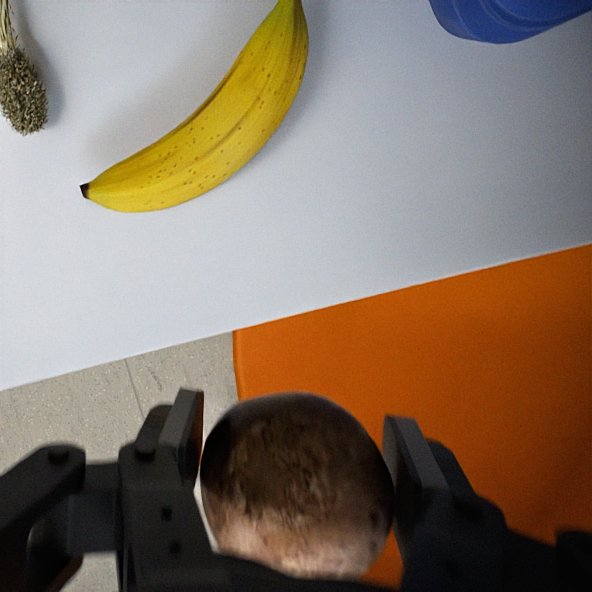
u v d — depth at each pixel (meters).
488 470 0.670
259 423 0.161
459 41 0.353
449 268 0.371
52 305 0.398
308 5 0.357
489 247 0.367
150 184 0.346
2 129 0.385
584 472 0.659
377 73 0.359
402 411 0.670
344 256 0.375
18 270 0.397
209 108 0.342
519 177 0.360
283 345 0.669
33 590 0.126
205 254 0.383
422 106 0.359
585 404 0.650
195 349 1.150
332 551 0.148
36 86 0.357
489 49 0.352
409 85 0.358
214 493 0.162
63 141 0.382
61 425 1.197
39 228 0.391
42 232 0.392
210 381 1.156
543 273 0.634
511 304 0.643
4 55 0.354
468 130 0.359
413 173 0.365
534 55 0.350
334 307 0.659
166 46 0.368
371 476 0.149
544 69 0.351
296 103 0.365
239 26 0.362
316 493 0.148
